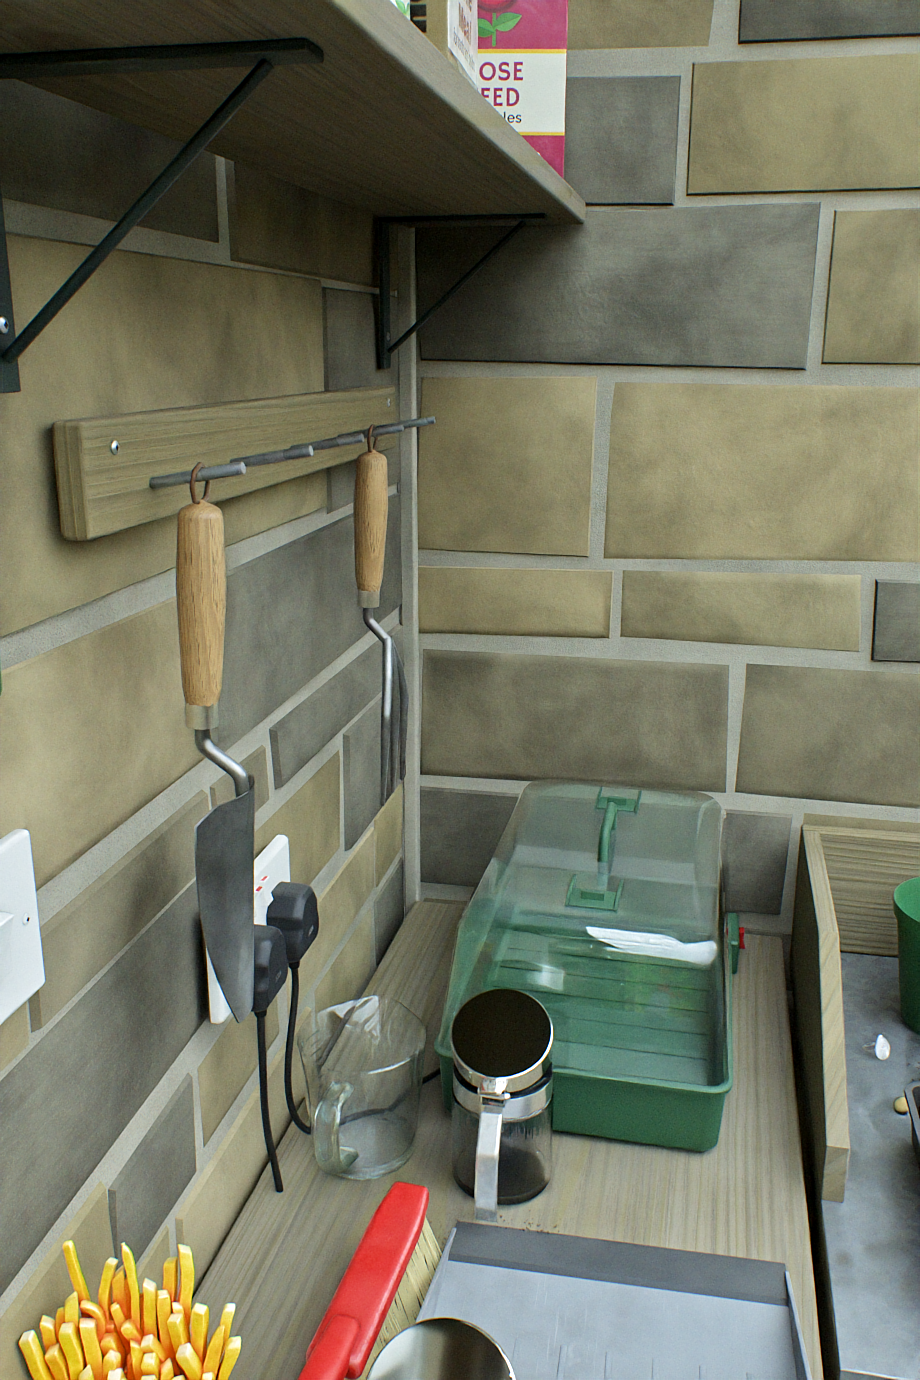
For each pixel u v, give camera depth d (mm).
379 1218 817
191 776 812
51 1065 647
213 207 787
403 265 1222
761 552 1240
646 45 1138
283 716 983
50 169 597
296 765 997
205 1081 863
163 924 779
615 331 1206
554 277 1203
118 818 702
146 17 437
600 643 1305
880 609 1225
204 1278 844
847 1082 1068
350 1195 926
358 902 1211
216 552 655
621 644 1300
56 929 639
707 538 1247
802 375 1187
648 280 1185
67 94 571
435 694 1360
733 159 1141
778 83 1116
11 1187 612
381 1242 794
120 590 699
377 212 1073
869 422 1182
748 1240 879
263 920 903
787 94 1116
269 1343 788
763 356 1184
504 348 1235
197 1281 855
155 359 706
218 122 489
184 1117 818
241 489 784
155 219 711
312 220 956
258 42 469
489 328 1231
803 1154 1335
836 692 1260
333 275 1024
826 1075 950
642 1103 962
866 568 1224
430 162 781
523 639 1323
